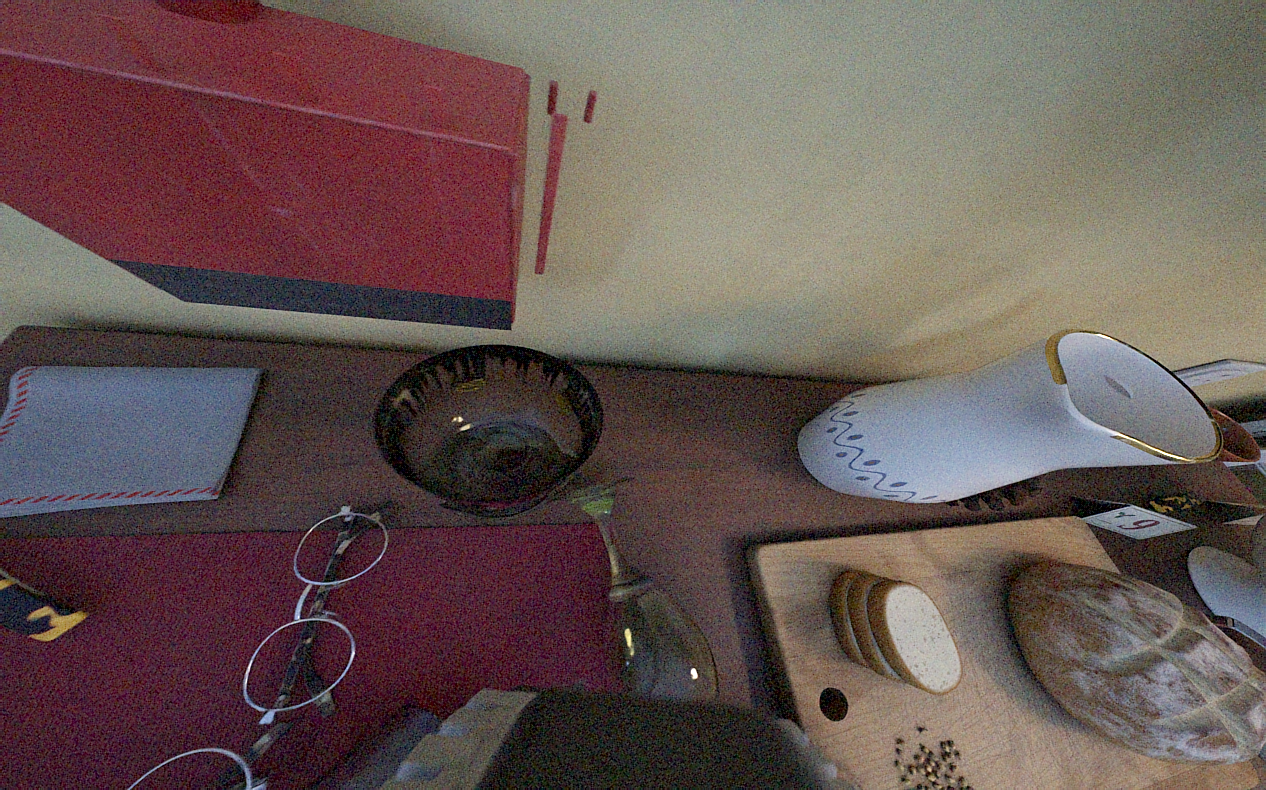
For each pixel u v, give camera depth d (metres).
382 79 0.108
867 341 0.382
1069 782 0.274
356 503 0.278
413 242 0.151
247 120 0.100
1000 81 0.157
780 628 0.282
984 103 0.165
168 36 0.096
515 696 0.094
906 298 0.309
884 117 0.169
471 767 0.068
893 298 0.309
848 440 0.317
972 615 0.322
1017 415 0.225
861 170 0.195
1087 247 0.256
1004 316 0.341
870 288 0.294
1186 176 0.203
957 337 0.379
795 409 0.420
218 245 0.153
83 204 0.130
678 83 0.154
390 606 0.250
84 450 0.253
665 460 0.352
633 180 0.197
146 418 0.270
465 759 0.069
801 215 0.222
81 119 0.100
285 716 0.214
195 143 0.107
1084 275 0.286
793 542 0.321
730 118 0.168
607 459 0.339
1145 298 0.319
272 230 0.144
